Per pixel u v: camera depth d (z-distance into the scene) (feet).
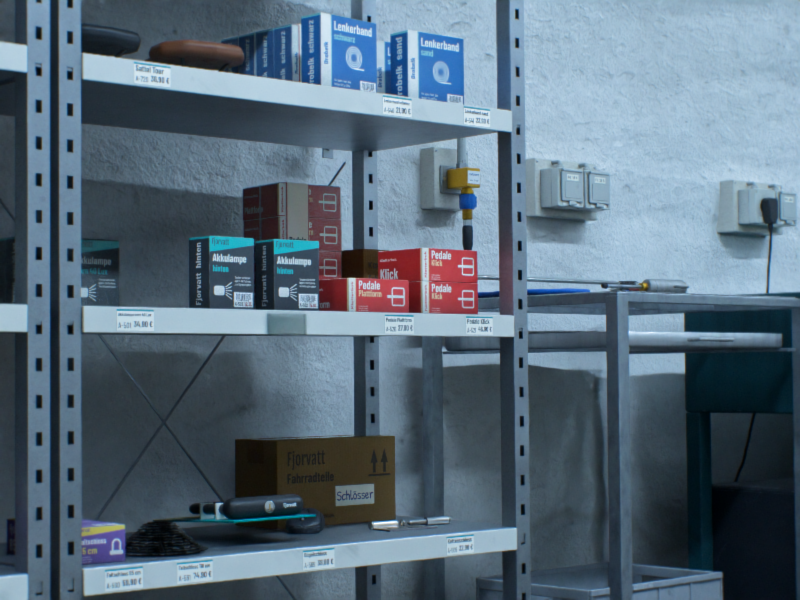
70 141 7.911
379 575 10.640
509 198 9.738
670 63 13.473
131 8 10.212
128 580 7.926
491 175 12.162
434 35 9.668
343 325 8.844
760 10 14.097
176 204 10.381
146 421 10.174
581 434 12.700
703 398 12.504
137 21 10.248
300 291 8.883
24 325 7.615
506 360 9.730
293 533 9.360
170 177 10.357
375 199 10.729
